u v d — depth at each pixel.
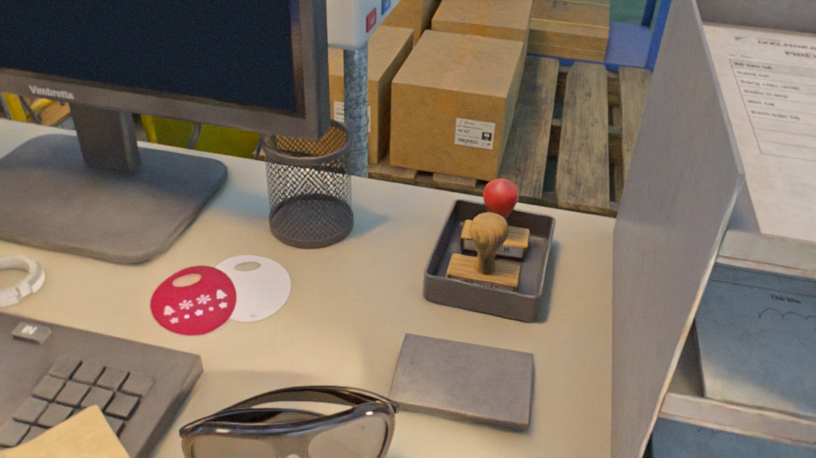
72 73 0.611
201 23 0.553
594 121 2.203
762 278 0.457
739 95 0.446
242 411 0.450
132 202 0.680
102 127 0.699
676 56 0.491
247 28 0.546
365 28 0.913
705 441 0.475
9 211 0.660
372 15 0.924
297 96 0.571
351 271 0.629
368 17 0.908
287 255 0.645
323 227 0.644
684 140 0.410
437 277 0.581
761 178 0.362
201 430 0.413
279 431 0.414
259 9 0.535
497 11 2.265
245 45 0.555
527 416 0.486
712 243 0.307
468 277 0.597
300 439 0.418
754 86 0.458
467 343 0.541
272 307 0.586
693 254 0.338
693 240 0.343
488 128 1.795
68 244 0.624
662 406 0.366
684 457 0.464
